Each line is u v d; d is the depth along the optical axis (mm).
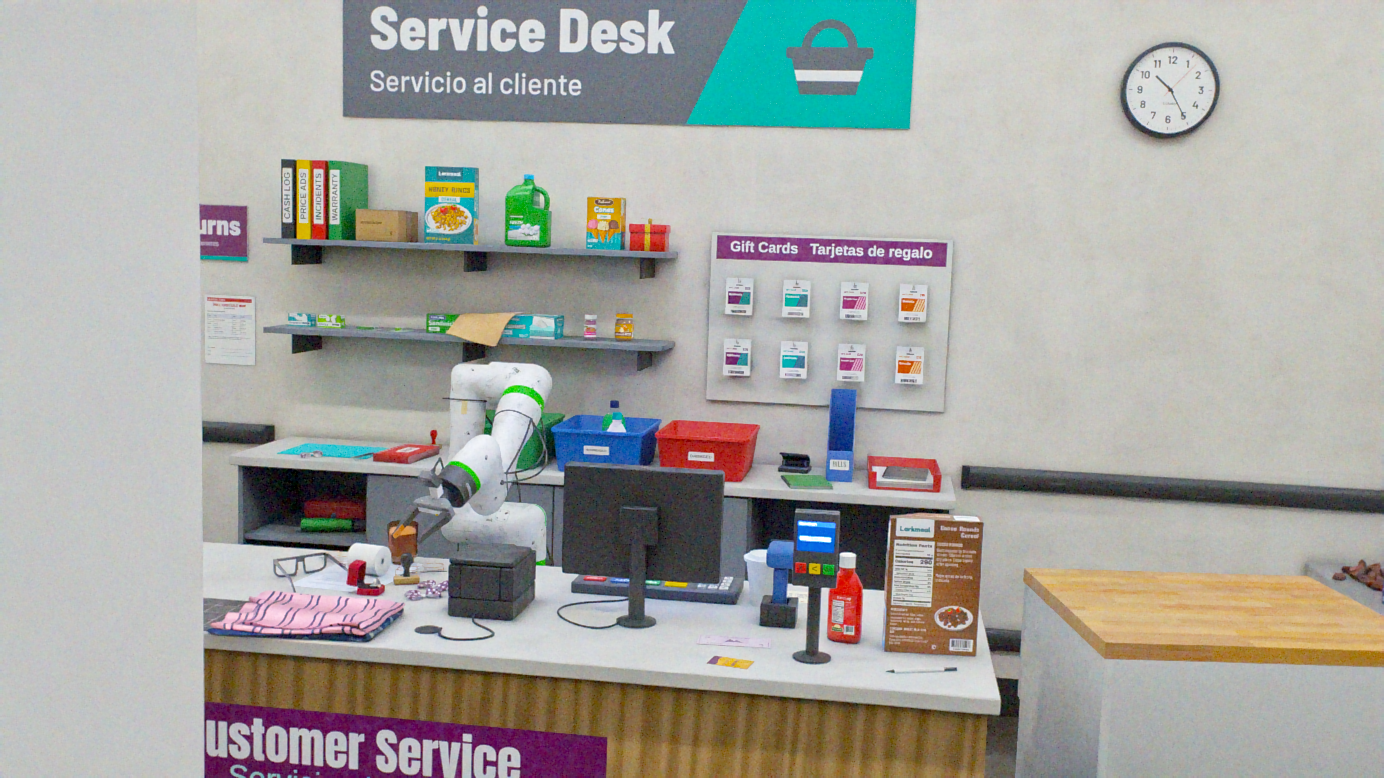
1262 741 2887
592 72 4961
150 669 631
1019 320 4829
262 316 5278
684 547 2886
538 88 4999
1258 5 4589
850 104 4829
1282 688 2874
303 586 3101
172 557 645
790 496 4518
